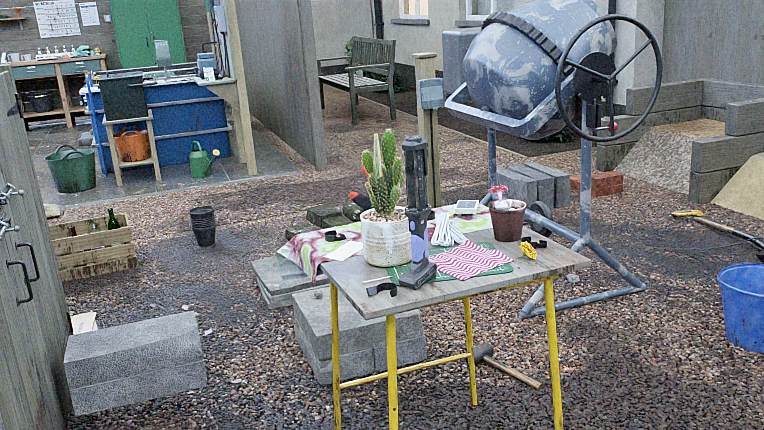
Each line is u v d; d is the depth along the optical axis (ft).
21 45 30.218
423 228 5.241
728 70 17.230
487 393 8.176
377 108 29.112
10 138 7.602
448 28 30.040
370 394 8.320
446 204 15.406
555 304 10.038
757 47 16.320
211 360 9.390
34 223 8.123
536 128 9.242
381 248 5.655
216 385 8.752
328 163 20.102
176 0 30.452
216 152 18.617
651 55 19.310
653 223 13.278
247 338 9.957
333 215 14.539
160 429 7.930
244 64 28.639
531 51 9.494
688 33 18.266
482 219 6.737
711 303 9.921
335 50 38.951
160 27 30.532
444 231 6.282
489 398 8.074
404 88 33.516
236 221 15.363
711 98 17.185
